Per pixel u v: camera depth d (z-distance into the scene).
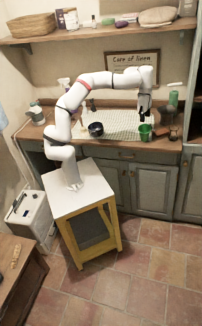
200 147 1.356
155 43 1.476
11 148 1.804
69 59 1.732
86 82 1.066
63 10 1.333
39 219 1.710
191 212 1.791
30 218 1.612
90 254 1.699
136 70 1.144
